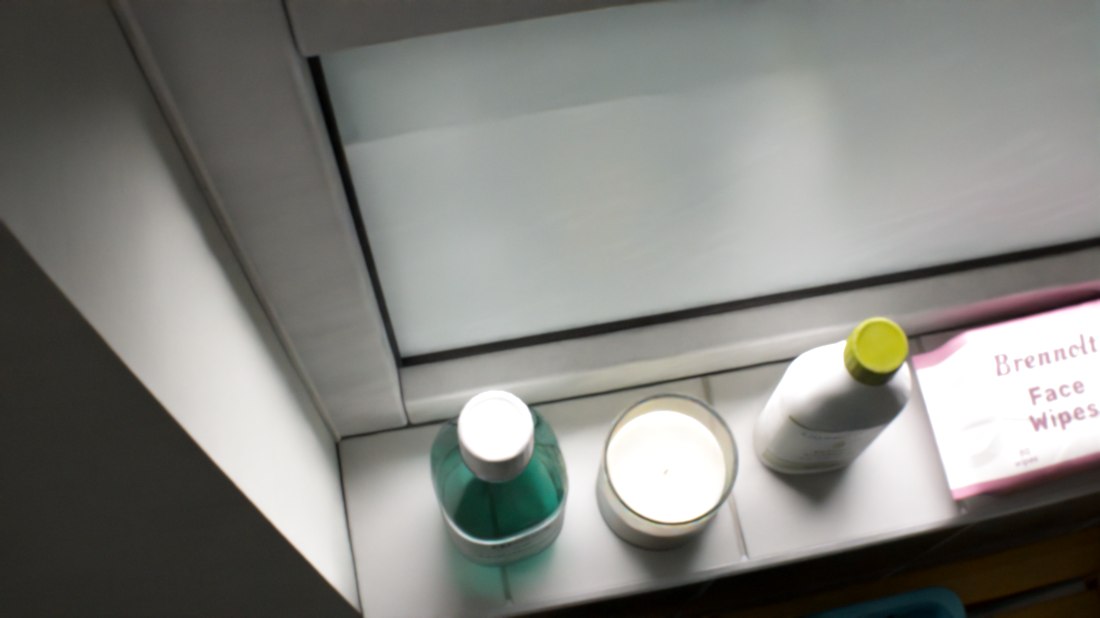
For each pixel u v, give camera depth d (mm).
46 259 278
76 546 526
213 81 435
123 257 354
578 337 840
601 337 842
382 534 848
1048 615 1010
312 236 566
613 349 839
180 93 437
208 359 461
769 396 882
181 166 465
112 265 340
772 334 844
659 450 814
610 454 811
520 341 836
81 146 324
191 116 453
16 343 311
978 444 838
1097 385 835
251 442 525
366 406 812
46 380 338
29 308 293
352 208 605
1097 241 864
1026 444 822
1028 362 840
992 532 1043
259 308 615
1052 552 1028
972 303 854
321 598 748
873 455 869
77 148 319
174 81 429
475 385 830
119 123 372
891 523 853
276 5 403
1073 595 1016
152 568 592
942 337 897
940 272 855
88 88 339
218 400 467
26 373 331
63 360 327
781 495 859
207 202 512
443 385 830
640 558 845
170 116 445
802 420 752
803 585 1105
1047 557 1026
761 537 850
